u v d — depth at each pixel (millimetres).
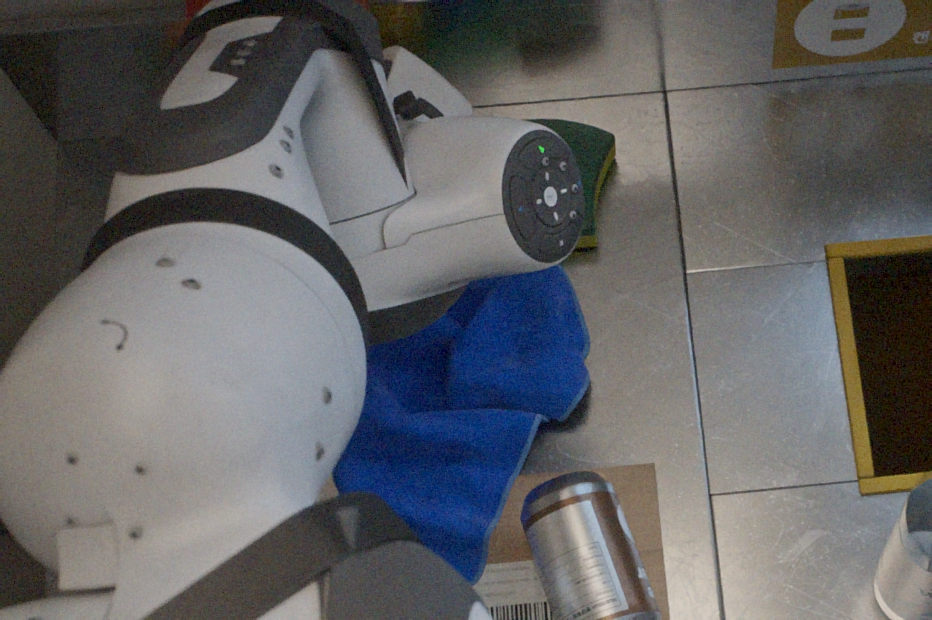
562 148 796
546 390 1027
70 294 479
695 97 1131
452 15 1020
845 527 1031
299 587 430
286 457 473
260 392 465
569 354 1036
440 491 1026
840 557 1025
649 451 1046
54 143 1141
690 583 1018
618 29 1054
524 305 1053
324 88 711
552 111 1126
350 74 724
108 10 1002
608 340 1071
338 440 527
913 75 1139
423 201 763
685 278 1089
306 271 543
